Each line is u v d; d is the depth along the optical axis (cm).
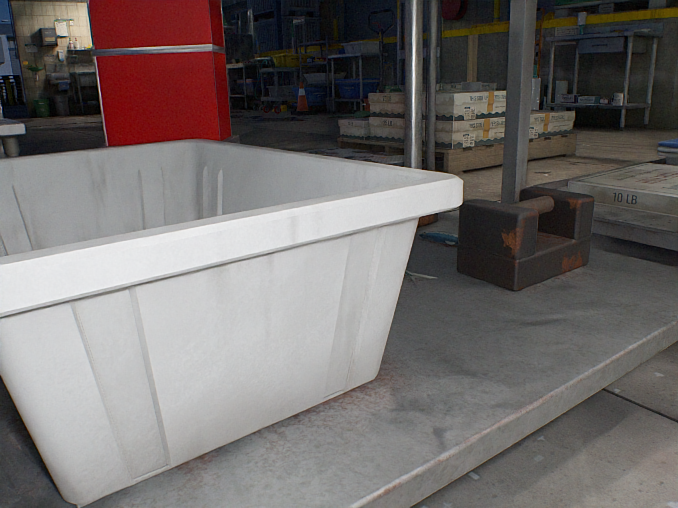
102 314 34.1
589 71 579.1
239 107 1226.9
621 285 76.4
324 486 40.3
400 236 47.9
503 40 657.3
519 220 72.3
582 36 516.0
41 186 73.9
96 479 37.8
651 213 113.2
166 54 318.7
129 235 32.1
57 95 1165.3
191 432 41.6
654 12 514.0
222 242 34.3
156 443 40.6
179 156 85.2
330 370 49.7
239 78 1115.0
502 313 68.8
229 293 38.9
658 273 80.4
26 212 73.0
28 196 73.1
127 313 35.1
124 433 38.5
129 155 80.7
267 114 922.1
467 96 295.4
